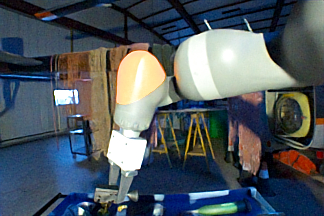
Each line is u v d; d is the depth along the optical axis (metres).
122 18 9.845
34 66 1.890
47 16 2.026
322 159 2.417
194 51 0.257
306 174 2.041
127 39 9.936
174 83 0.432
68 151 3.963
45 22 5.692
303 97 1.649
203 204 0.627
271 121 2.329
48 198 1.897
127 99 0.364
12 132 4.687
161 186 2.207
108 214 0.586
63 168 2.876
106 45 8.662
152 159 3.113
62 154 3.718
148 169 2.813
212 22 11.775
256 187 1.832
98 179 2.459
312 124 1.542
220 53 0.231
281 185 1.874
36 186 2.193
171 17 11.102
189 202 0.651
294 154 2.345
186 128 5.791
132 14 10.479
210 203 0.629
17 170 2.768
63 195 0.685
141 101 0.366
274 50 0.241
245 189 0.658
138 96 0.362
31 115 5.234
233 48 0.226
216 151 3.467
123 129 0.389
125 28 9.880
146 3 9.366
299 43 0.172
